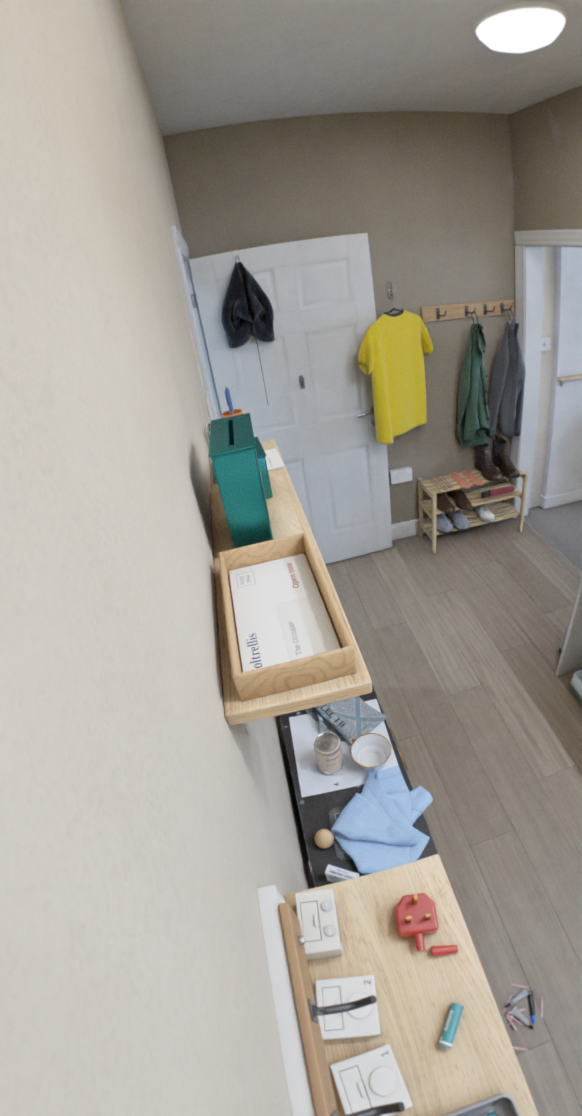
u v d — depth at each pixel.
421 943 0.439
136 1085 0.098
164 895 0.181
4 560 0.134
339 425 2.725
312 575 0.641
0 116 0.155
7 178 0.163
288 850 0.741
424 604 2.750
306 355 2.473
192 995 0.165
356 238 2.191
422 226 2.292
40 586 0.155
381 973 0.430
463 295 2.535
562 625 2.411
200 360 1.483
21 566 0.144
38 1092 0.066
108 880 0.139
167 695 0.288
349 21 1.001
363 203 2.188
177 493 0.518
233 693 0.503
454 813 1.690
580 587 1.842
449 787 1.790
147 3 0.771
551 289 2.578
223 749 0.426
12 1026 0.069
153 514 0.372
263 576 0.655
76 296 0.254
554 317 2.679
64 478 0.198
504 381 2.704
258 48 1.122
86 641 0.185
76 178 0.279
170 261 1.053
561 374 2.839
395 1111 0.239
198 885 0.231
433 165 2.115
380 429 2.601
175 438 0.591
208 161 1.958
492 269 2.471
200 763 0.323
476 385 2.685
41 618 0.151
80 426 0.232
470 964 0.420
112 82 0.498
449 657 2.383
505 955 1.210
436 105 1.859
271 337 2.312
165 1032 0.129
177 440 0.606
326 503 2.976
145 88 1.171
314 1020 0.288
